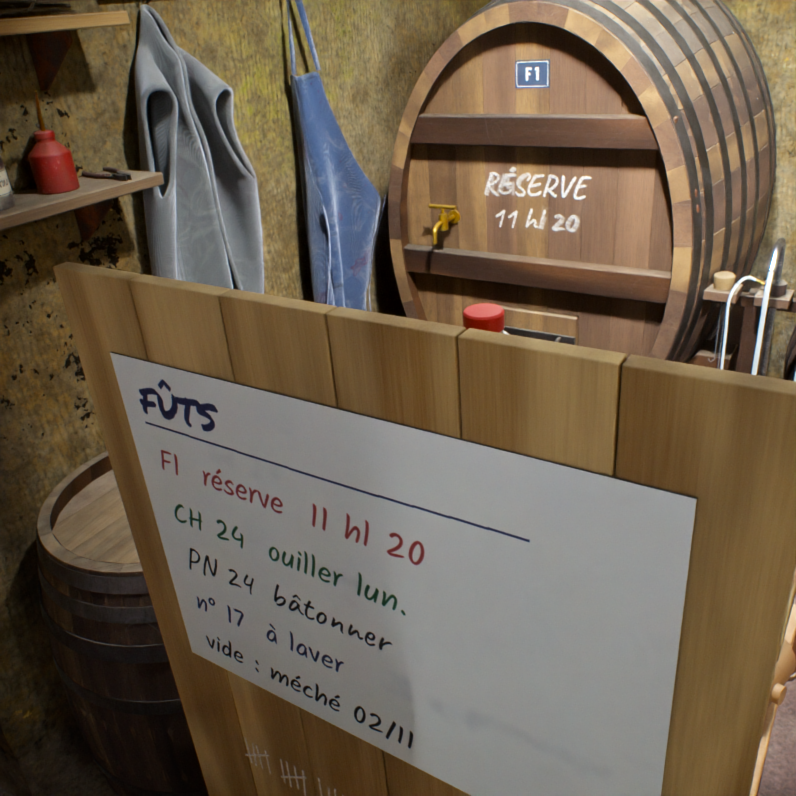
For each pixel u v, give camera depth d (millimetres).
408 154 2299
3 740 1858
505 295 2372
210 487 943
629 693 708
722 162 2000
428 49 2805
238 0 2011
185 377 874
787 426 525
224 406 857
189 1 1882
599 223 2111
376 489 778
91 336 949
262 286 2203
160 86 1674
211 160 1874
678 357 2191
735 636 622
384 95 2632
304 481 836
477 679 820
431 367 674
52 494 1665
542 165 2129
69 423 1813
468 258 2328
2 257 1603
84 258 1766
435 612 811
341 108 2451
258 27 2089
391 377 705
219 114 1908
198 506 977
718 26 2152
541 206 2182
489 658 795
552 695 767
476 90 2140
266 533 919
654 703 697
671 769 725
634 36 1865
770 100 2492
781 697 983
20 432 1712
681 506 594
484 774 888
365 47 2496
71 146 1691
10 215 1420
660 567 629
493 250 2327
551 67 2002
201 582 1057
